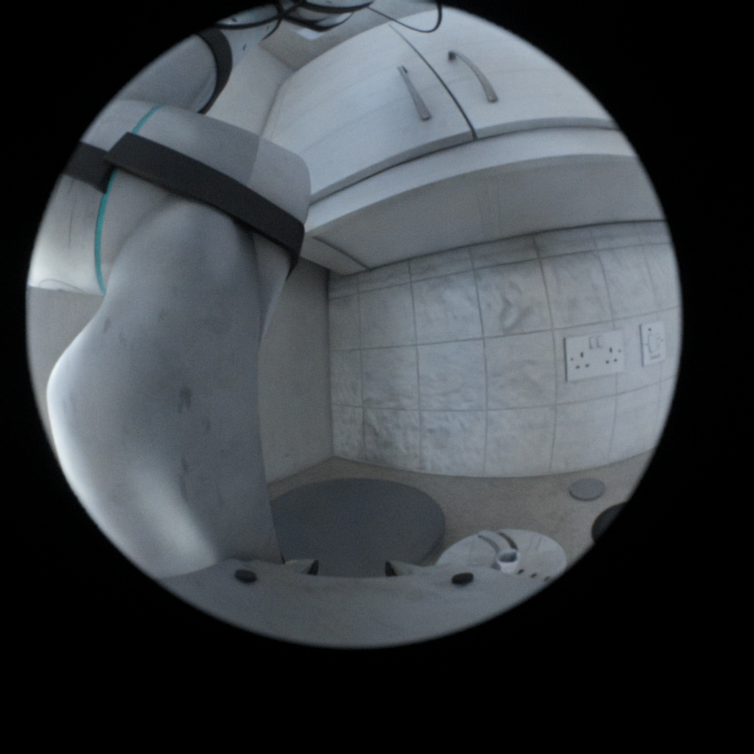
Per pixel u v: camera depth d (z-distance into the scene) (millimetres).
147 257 61
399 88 250
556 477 280
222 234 79
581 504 169
